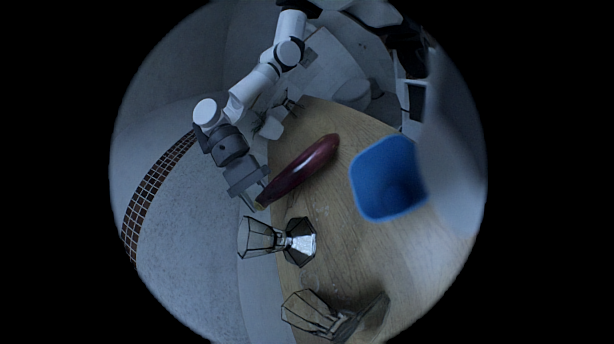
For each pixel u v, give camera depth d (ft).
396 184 0.430
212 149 0.697
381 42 1.441
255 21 1.834
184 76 1.177
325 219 0.694
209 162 1.137
